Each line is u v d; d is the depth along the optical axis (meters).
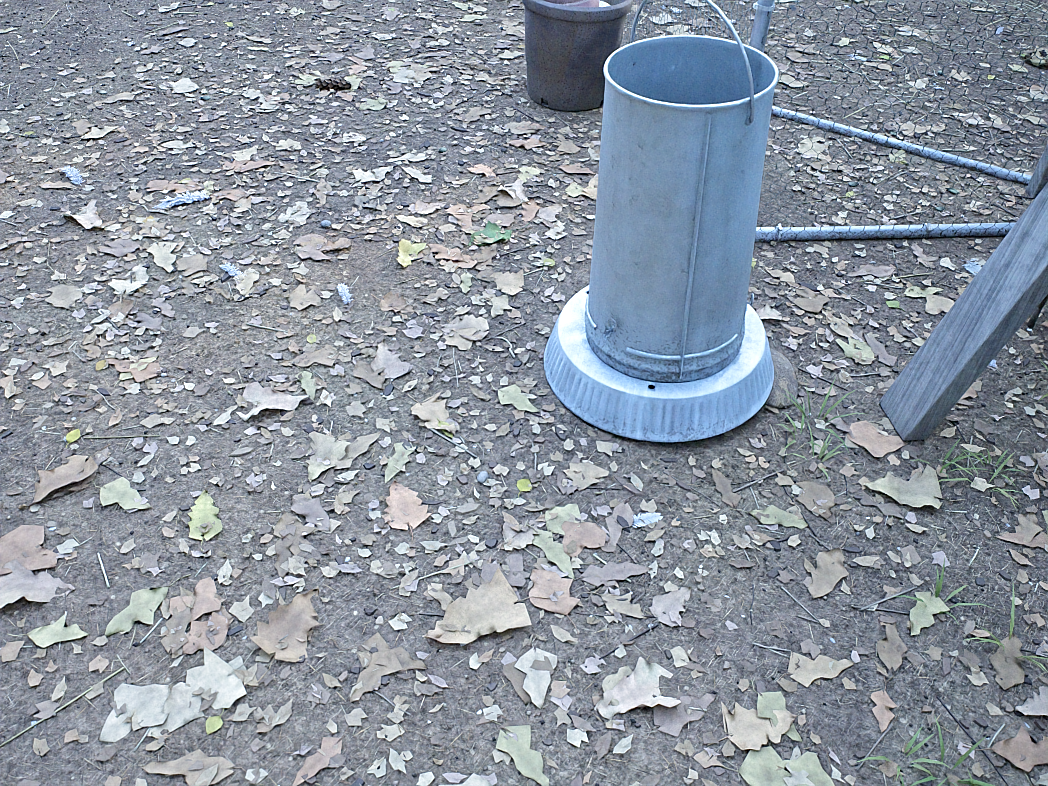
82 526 1.227
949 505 1.338
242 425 1.381
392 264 1.700
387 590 1.178
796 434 1.428
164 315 1.558
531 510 1.285
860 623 1.179
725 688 1.100
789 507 1.319
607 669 1.111
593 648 1.131
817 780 1.017
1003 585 1.236
